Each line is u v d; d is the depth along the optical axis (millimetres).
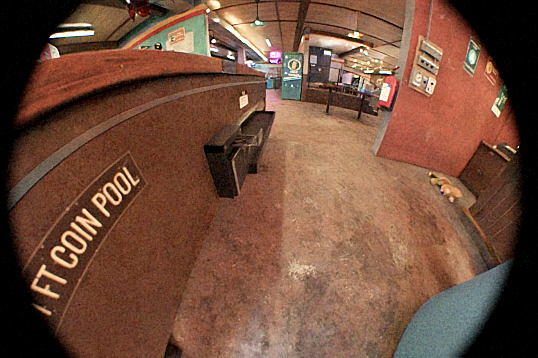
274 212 866
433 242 546
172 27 1347
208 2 1249
